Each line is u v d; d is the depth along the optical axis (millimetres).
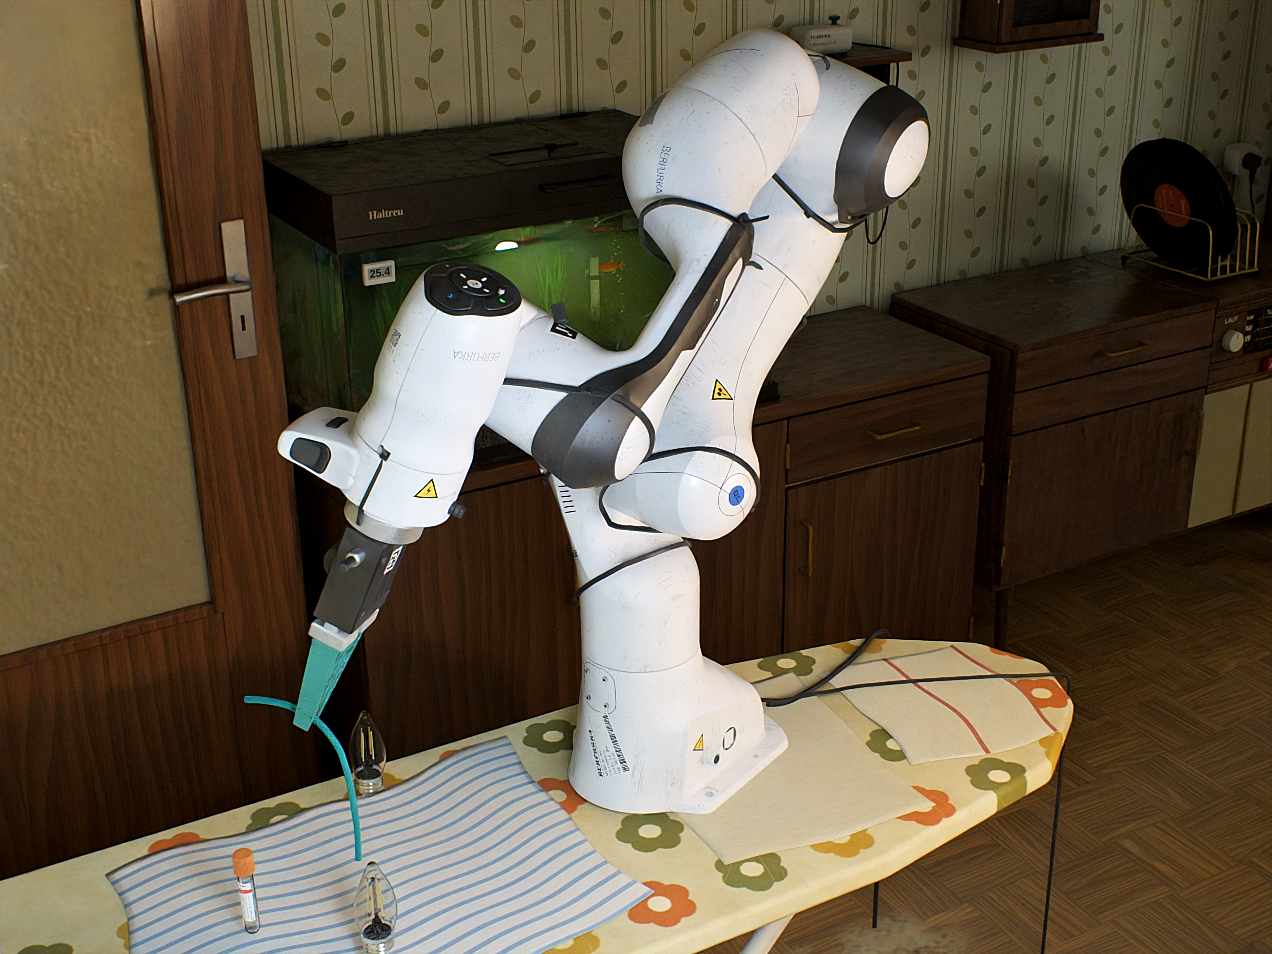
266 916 1426
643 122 1318
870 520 3207
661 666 1517
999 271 3703
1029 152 3629
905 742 1664
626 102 3091
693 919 1415
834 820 1544
